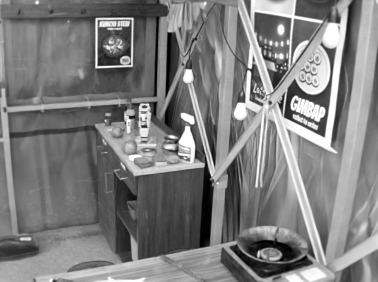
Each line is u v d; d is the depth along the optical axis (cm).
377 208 200.3
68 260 311.4
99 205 339.3
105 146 304.3
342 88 215.2
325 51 178.3
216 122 546.9
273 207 276.1
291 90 202.6
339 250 175.9
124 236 307.7
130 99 320.3
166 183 257.4
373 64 154.2
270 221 280.3
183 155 261.2
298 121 199.5
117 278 176.1
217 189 264.5
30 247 309.2
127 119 314.3
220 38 516.5
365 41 151.4
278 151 266.7
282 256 192.7
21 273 293.1
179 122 527.9
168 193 259.8
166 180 256.8
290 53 200.4
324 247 236.6
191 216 270.7
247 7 285.4
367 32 150.1
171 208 263.6
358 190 210.8
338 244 174.5
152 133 309.1
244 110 218.6
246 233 186.5
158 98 339.5
